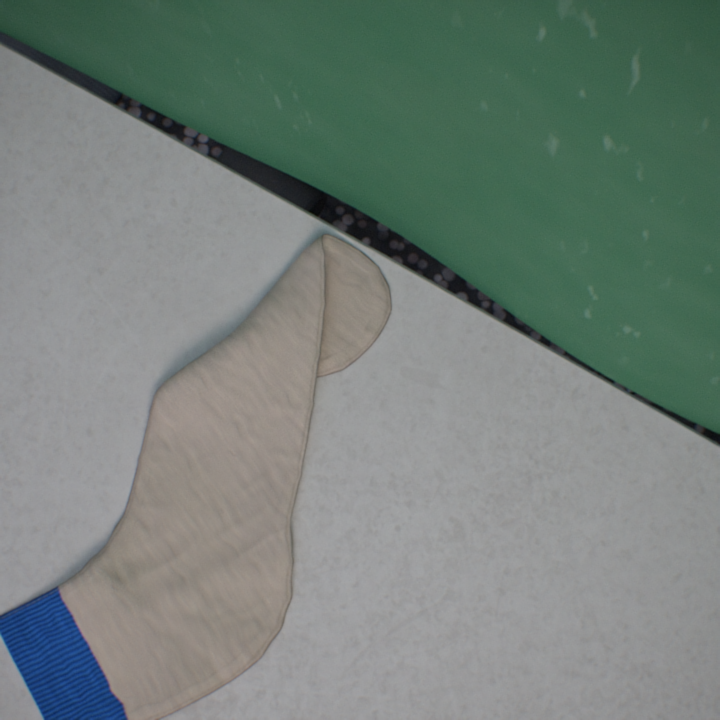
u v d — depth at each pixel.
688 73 0.451
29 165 0.752
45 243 0.743
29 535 0.714
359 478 0.720
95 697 0.696
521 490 0.718
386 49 0.565
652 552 0.712
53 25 0.719
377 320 0.733
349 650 0.703
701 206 0.520
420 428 0.724
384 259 0.741
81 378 0.730
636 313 0.639
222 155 1.636
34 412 0.726
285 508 0.712
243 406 0.719
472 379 0.729
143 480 0.718
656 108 0.481
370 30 0.557
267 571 0.707
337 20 0.563
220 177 0.750
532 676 0.701
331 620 0.706
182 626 0.701
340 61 0.596
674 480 0.719
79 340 0.733
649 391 0.716
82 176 0.750
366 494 0.718
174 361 0.731
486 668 0.701
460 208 0.664
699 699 0.698
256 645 0.700
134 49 0.692
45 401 0.727
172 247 0.743
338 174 0.716
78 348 0.733
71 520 0.716
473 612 0.707
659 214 0.545
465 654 0.703
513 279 0.695
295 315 0.724
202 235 0.744
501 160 0.592
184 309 0.736
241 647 0.699
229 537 0.712
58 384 0.729
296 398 0.721
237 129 0.725
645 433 0.724
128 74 0.728
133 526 0.712
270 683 0.700
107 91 1.690
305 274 0.731
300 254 0.742
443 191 0.659
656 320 0.633
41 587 0.709
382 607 0.707
